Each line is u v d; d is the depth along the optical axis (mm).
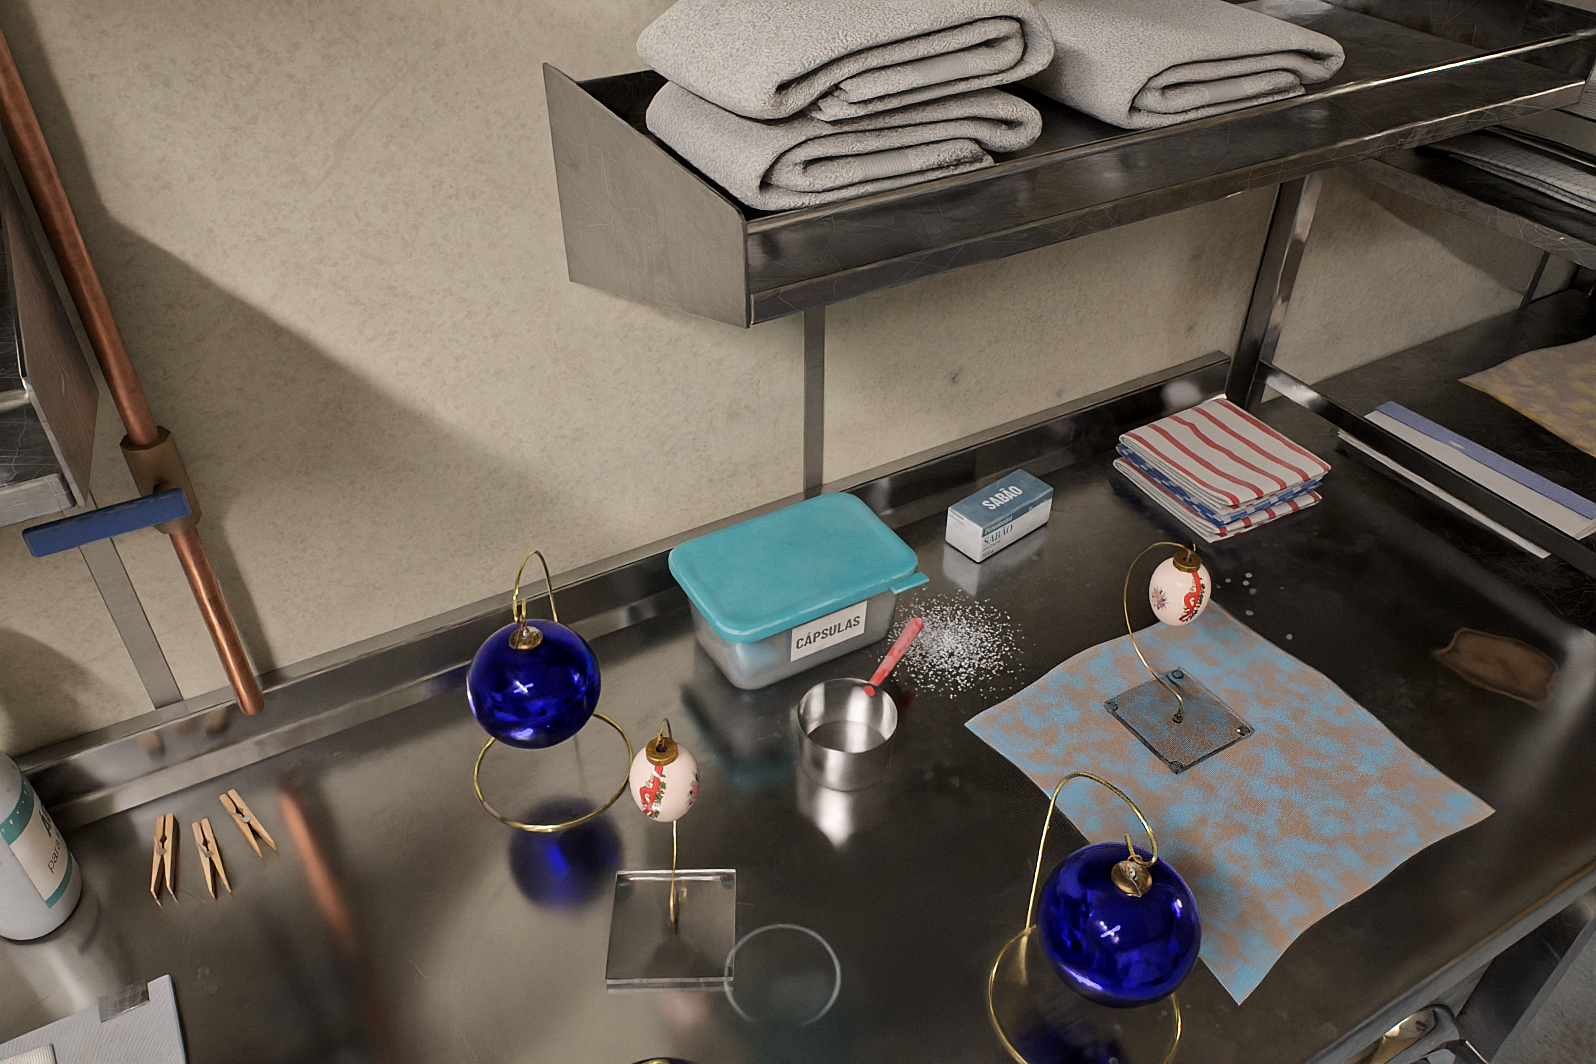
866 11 727
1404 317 1594
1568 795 970
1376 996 830
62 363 641
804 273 680
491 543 1039
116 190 747
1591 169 1147
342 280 849
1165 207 789
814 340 1096
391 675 1031
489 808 951
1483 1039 1337
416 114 813
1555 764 995
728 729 1023
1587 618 1197
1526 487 1337
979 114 774
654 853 922
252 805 956
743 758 997
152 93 728
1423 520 1323
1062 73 878
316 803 958
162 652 935
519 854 920
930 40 729
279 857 917
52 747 924
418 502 979
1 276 673
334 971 842
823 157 755
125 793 954
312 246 825
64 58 697
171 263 786
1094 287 1253
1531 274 1703
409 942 860
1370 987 835
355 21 763
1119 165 810
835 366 1129
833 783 965
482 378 948
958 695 1055
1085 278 1238
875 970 844
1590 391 1536
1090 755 1000
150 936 863
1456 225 1536
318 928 869
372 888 896
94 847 924
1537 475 1353
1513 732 1023
